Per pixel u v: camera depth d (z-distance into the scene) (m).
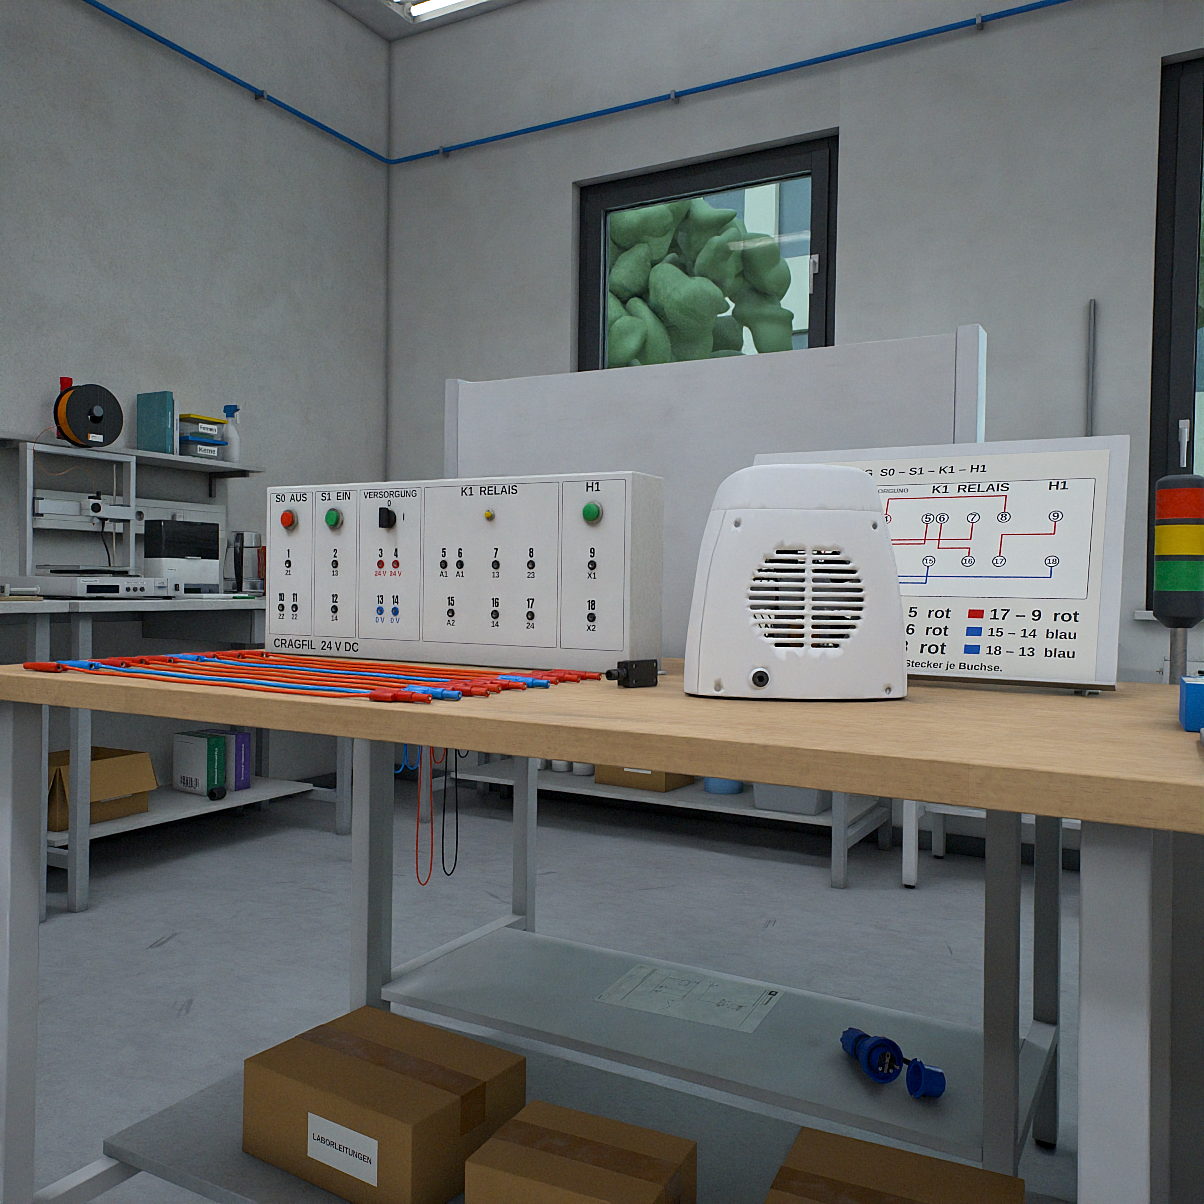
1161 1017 1.231
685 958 2.769
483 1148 1.231
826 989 2.575
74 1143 1.845
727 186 4.419
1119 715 0.962
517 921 2.373
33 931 1.303
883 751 0.728
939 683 1.255
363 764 1.828
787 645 1.049
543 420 1.783
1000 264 3.834
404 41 5.186
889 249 4.029
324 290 4.868
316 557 1.543
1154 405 3.656
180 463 3.995
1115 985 0.687
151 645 4.099
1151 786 0.640
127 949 2.793
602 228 4.713
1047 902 1.864
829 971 2.695
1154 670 3.596
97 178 3.875
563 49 4.739
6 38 3.585
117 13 3.883
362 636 1.500
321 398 4.862
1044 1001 1.868
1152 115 3.599
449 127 5.054
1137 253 3.619
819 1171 1.158
